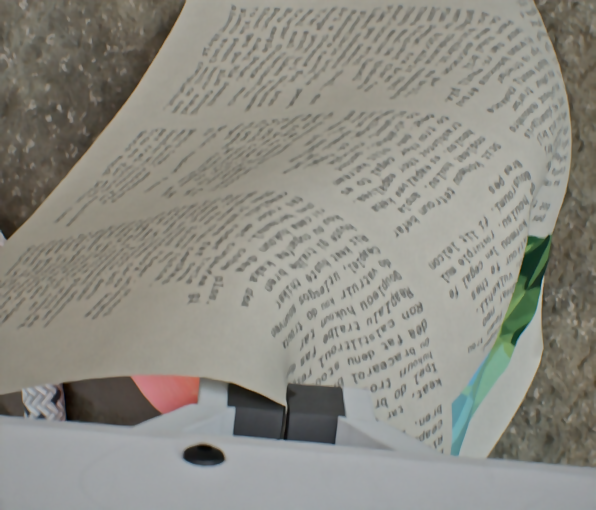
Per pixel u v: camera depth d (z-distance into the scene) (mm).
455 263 319
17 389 295
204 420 256
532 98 357
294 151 344
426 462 228
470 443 441
